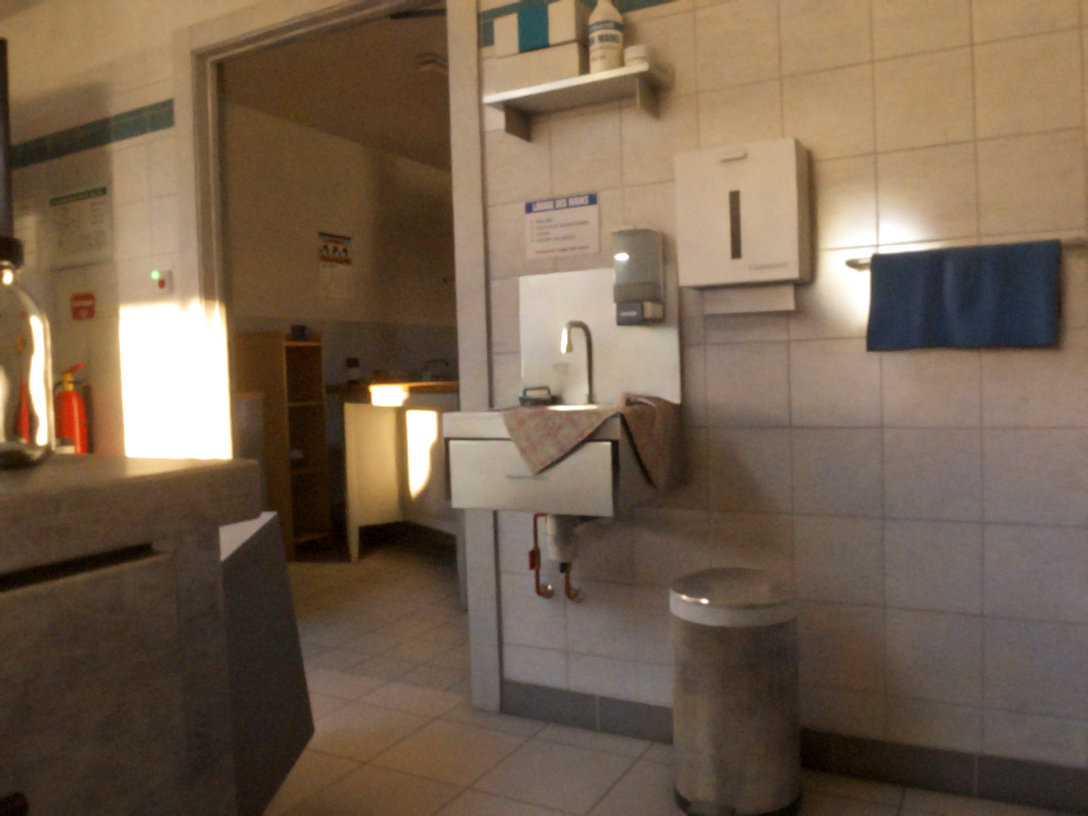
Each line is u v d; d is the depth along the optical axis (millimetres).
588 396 2122
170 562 498
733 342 2012
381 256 5662
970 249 1685
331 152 5244
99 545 458
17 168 3347
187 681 542
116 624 466
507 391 2312
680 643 1787
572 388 2203
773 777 1723
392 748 2158
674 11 2039
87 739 449
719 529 2050
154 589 488
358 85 4368
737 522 2028
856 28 1846
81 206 3147
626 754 2084
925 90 1787
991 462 1763
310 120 4936
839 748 1931
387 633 3133
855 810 1773
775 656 1717
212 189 2884
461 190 2336
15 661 416
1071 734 1713
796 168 1802
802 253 1836
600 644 2216
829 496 1924
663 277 2072
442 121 5062
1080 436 1683
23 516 421
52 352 3286
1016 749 1763
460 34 2314
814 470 1937
